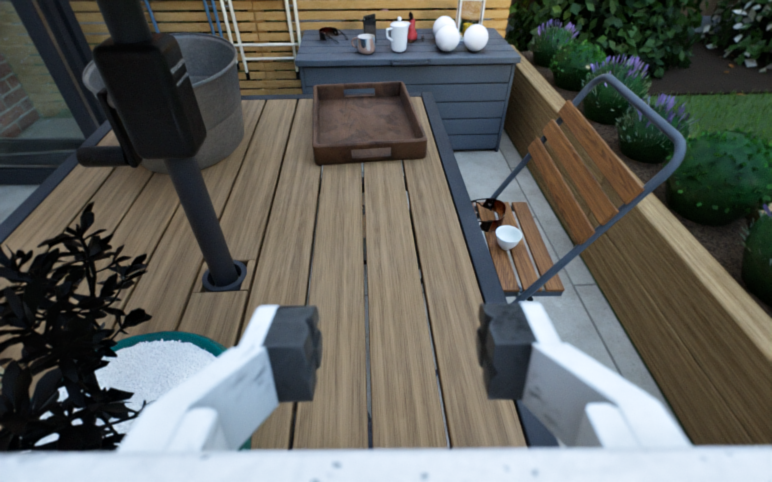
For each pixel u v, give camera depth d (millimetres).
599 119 1943
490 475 54
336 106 1142
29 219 771
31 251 313
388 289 647
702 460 55
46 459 57
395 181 877
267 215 790
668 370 1275
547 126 1151
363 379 531
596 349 1427
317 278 664
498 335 91
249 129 1052
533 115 2213
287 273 671
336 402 507
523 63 2451
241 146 985
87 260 362
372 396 513
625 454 56
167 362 433
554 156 1987
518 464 55
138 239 731
